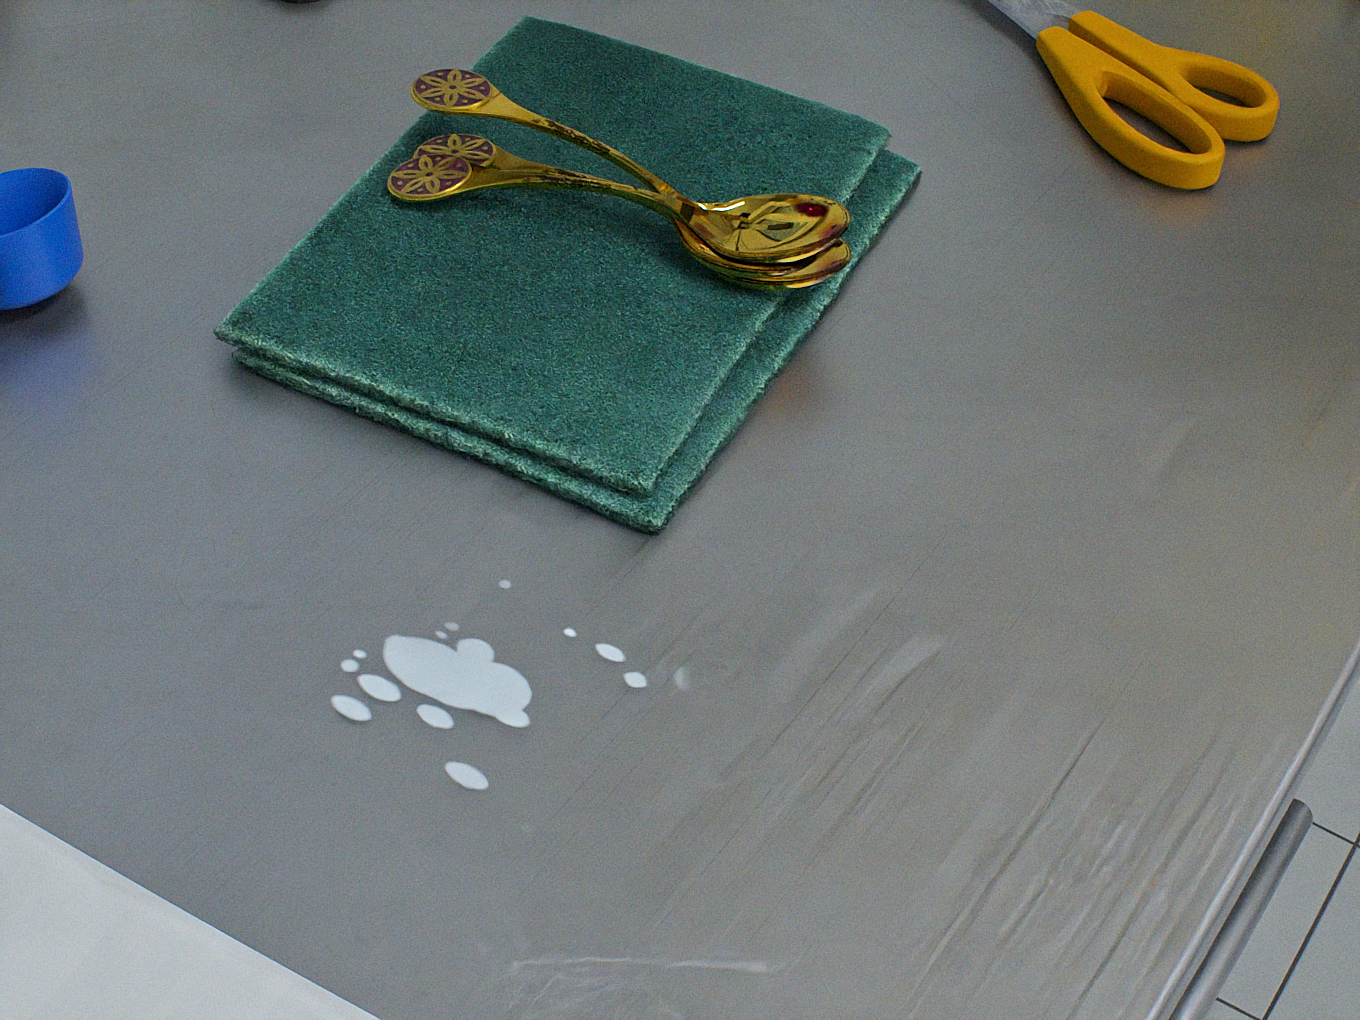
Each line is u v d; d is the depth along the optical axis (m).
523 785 0.519
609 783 0.522
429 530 0.576
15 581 0.547
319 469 0.588
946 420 0.629
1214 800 0.536
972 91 0.758
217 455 0.588
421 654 0.543
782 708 0.544
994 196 0.713
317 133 0.699
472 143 0.673
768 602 0.570
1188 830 0.529
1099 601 0.583
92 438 0.588
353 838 0.502
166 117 0.699
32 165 0.674
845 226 0.630
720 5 0.781
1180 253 0.702
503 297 0.630
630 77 0.719
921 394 0.636
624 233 0.657
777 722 0.541
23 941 0.469
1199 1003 0.614
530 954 0.484
